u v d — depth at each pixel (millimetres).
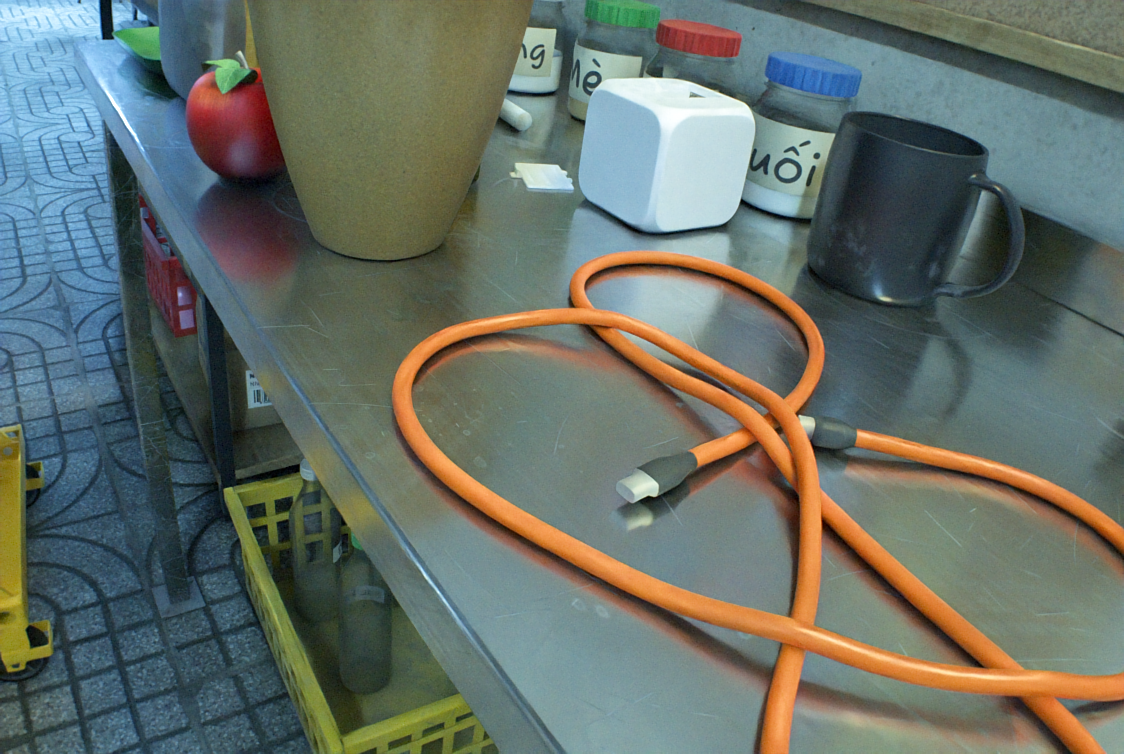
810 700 230
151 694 1076
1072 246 508
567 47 902
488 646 236
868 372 406
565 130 720
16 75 3693
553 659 234
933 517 311
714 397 346
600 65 718
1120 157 485
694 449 314
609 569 259
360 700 1116
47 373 1681
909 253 459
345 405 330
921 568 285
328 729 868
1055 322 495
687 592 251
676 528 290
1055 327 488
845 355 419
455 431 324
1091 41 475
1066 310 515
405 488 291
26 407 1573
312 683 916
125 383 1690
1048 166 524
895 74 605
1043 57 497
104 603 1196
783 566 279
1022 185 542
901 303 478
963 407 388
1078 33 480
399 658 1187
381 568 289
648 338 391
